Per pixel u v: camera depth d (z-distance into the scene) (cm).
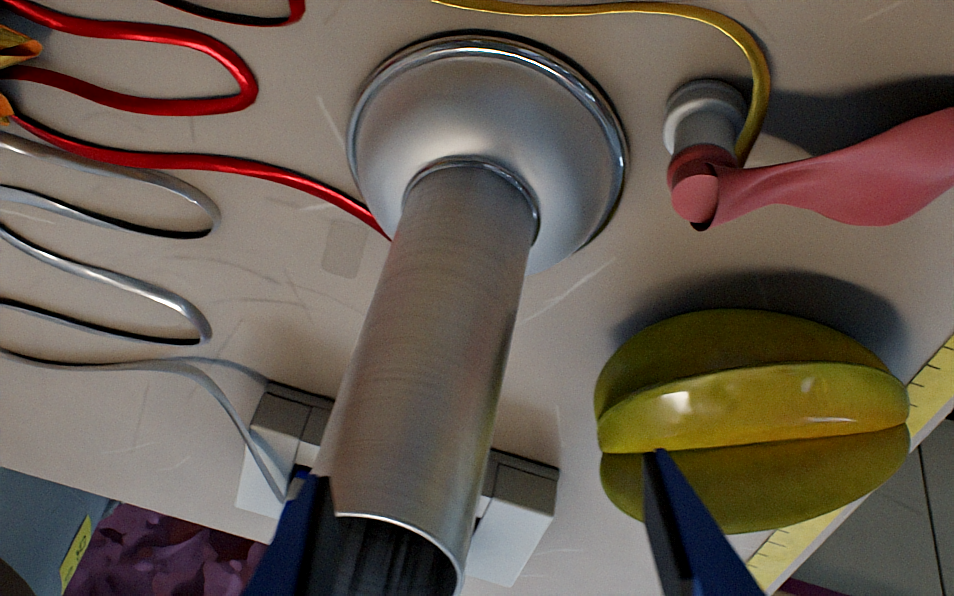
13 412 46.6
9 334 42.9
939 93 29.2
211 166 34.7
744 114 29.6
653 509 16.6
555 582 49.3
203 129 34.1
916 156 28.2
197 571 111.8
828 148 30.9
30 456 48.8
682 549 15.0
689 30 29.0
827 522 42.9
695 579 14.4
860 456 33.0
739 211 28.3
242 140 34.1
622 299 36.3
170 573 110.7
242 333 40.6
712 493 32.3
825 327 35.3
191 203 36.4
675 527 15.5
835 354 34.6
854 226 32.7
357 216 35.3
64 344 42.8
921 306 34.5
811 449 33.2
